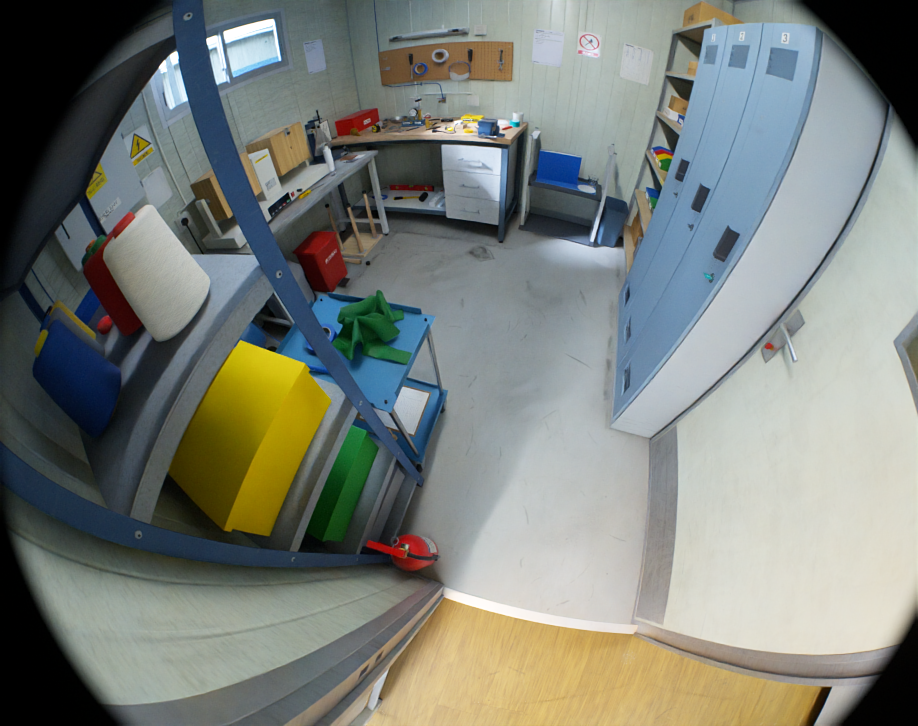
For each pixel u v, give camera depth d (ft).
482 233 7.558
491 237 7.461
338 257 6.184
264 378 1.582
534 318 6.025
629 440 4.726
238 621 0.656
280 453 1.571
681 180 2.921
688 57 2.805
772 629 1.019
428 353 5.594
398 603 1.982
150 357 0.798
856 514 0.713
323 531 2.203
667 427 4.136
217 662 0.369
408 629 1.695
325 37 3.453
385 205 7.535
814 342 1.457
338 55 4.223
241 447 1.357
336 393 2.055
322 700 0.498
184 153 2.475
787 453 1.649
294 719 0.340
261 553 1.215
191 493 1.188
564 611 3.433
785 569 1.223
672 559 2.951
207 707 0.180
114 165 1.110
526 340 5.744
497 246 7.252
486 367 5.440
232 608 0.712
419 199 7.463
